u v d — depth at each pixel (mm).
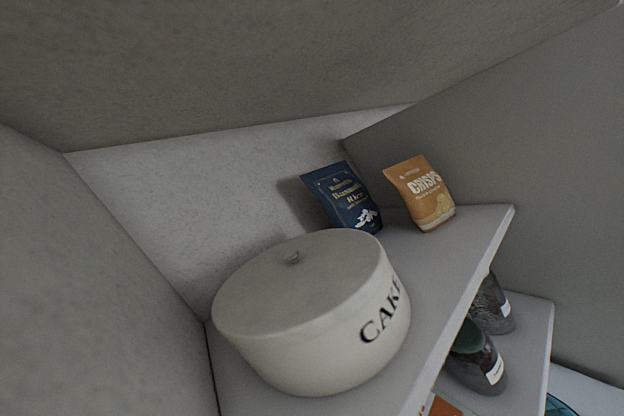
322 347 147
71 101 185
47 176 191
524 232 371
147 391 119
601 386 391
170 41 159
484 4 266
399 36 272
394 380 153
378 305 168
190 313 299
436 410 260
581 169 281
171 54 171
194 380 177
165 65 181
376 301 167
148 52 162
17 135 194
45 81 156
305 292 178
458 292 211
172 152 342
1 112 170
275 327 148
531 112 285
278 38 197
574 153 277
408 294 232
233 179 390
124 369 115
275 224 422
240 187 395
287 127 479
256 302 189
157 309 208
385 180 532
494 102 306
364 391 152
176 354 180
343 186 406
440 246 303
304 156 493
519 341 350
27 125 196
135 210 304
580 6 397
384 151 487
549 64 252
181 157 348
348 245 244
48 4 110
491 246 268
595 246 313
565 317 400
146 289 217
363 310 158
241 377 200
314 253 253
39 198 155
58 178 210
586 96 246
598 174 272
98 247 186
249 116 370
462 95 328
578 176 286
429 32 290
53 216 156
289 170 463
